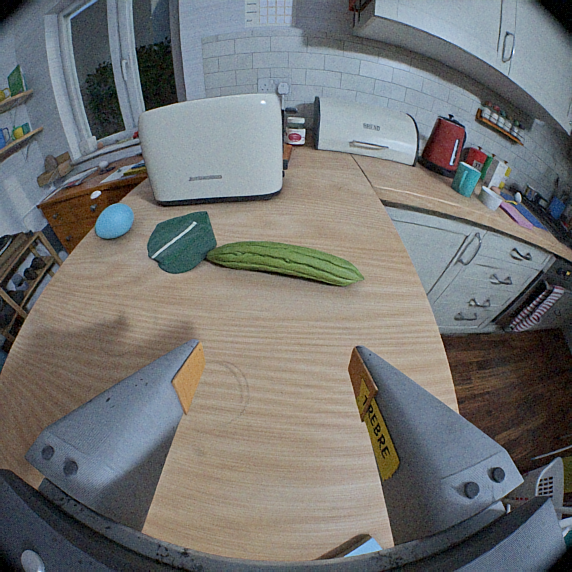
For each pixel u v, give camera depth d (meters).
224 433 0.149
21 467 0.072
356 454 0.138
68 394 0.148
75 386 0.155
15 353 0.160
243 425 0.155
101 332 0.201
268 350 0.199
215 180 0.334
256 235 0.311
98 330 0.202
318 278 0.236
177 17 0.418
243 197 0.363
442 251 0.633
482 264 0.634
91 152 0.863
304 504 0.113
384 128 0.564
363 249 0.296
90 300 0.229
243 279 0.255
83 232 0.854
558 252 0.436
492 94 0.444
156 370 0.066
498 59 0.197
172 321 0.216
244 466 0.133
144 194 0.428
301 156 0.575
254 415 0.161
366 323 0.218
